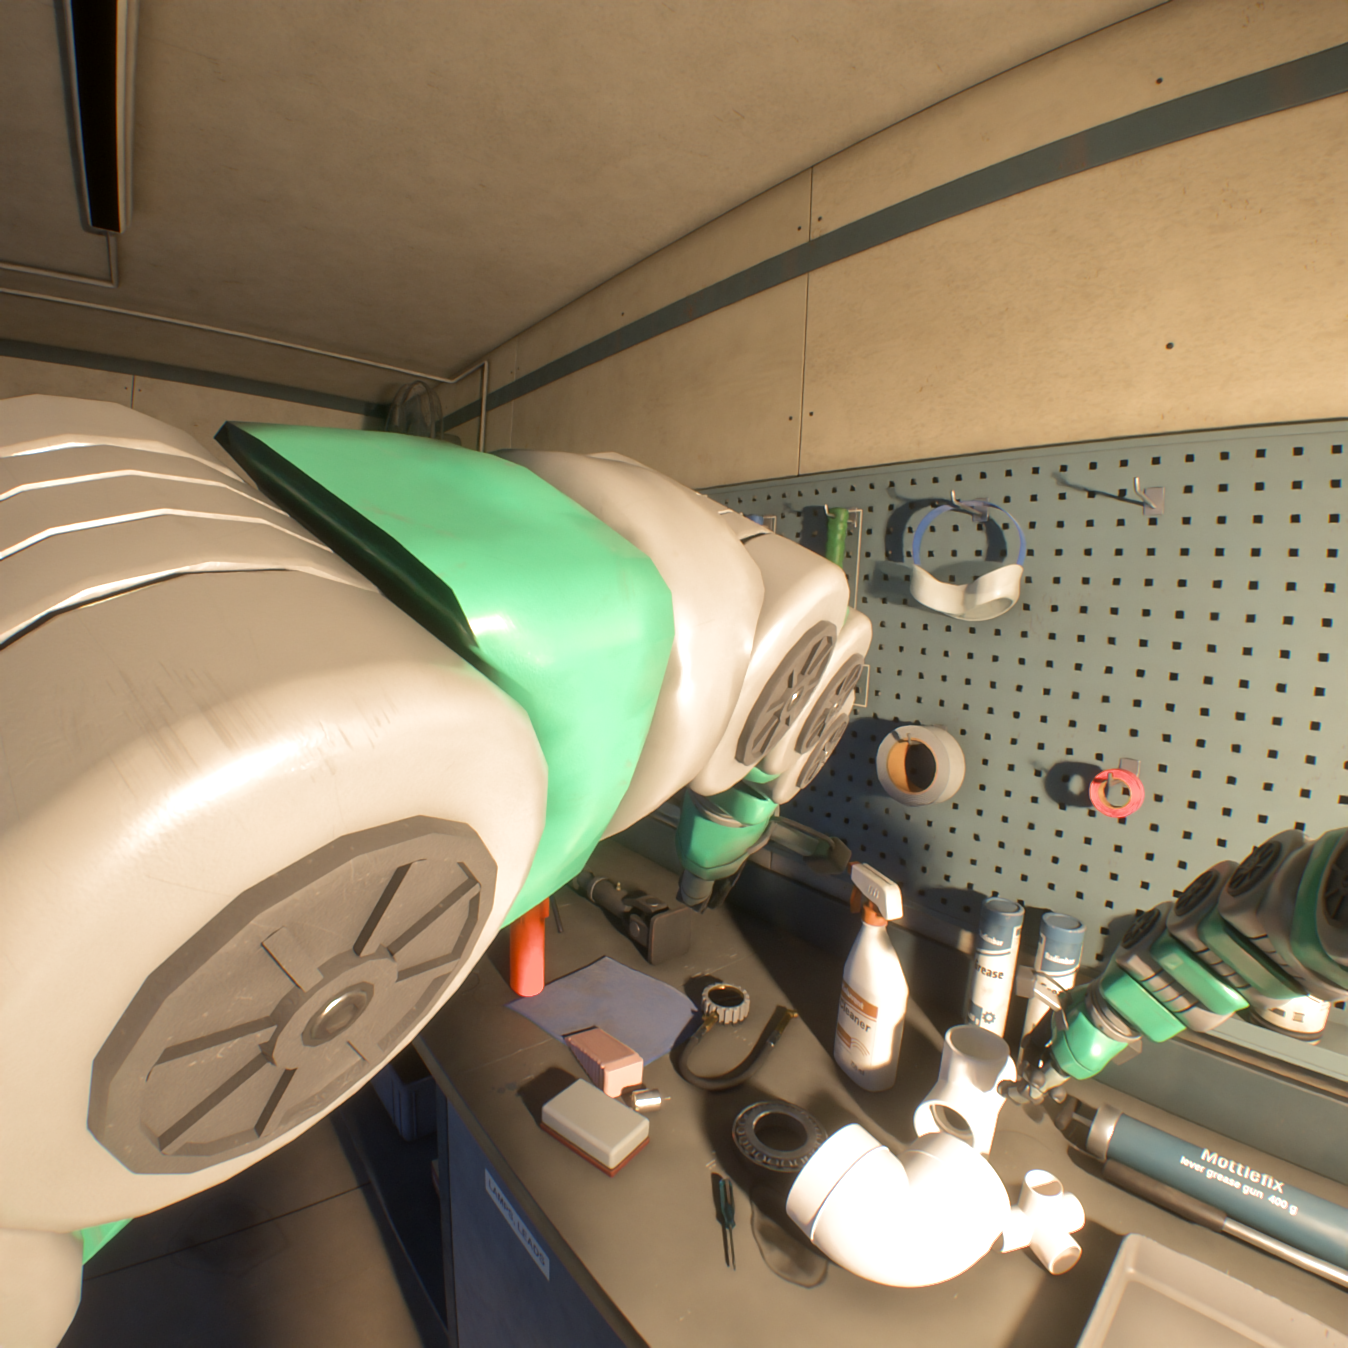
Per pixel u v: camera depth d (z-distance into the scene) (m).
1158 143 0.737
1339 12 0.568
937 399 1.010
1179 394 0.751
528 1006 0.940
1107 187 0.797
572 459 0.137
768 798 0.318
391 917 0.068
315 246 1.551
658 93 1.020
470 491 0.107
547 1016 0.920
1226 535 0.695
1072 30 0.790
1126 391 0.799
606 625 0.099
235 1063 0.060
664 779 0.133
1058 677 0.848
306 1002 0.062
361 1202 1.428
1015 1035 0.883
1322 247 0.617
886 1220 0.503
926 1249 0.487
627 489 0.133
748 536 0.176
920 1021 0.941
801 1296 0.510
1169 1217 0.564
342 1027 0.068
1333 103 0.587
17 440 0.075
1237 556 0.687
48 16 0.769
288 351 2.302
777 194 1.258
